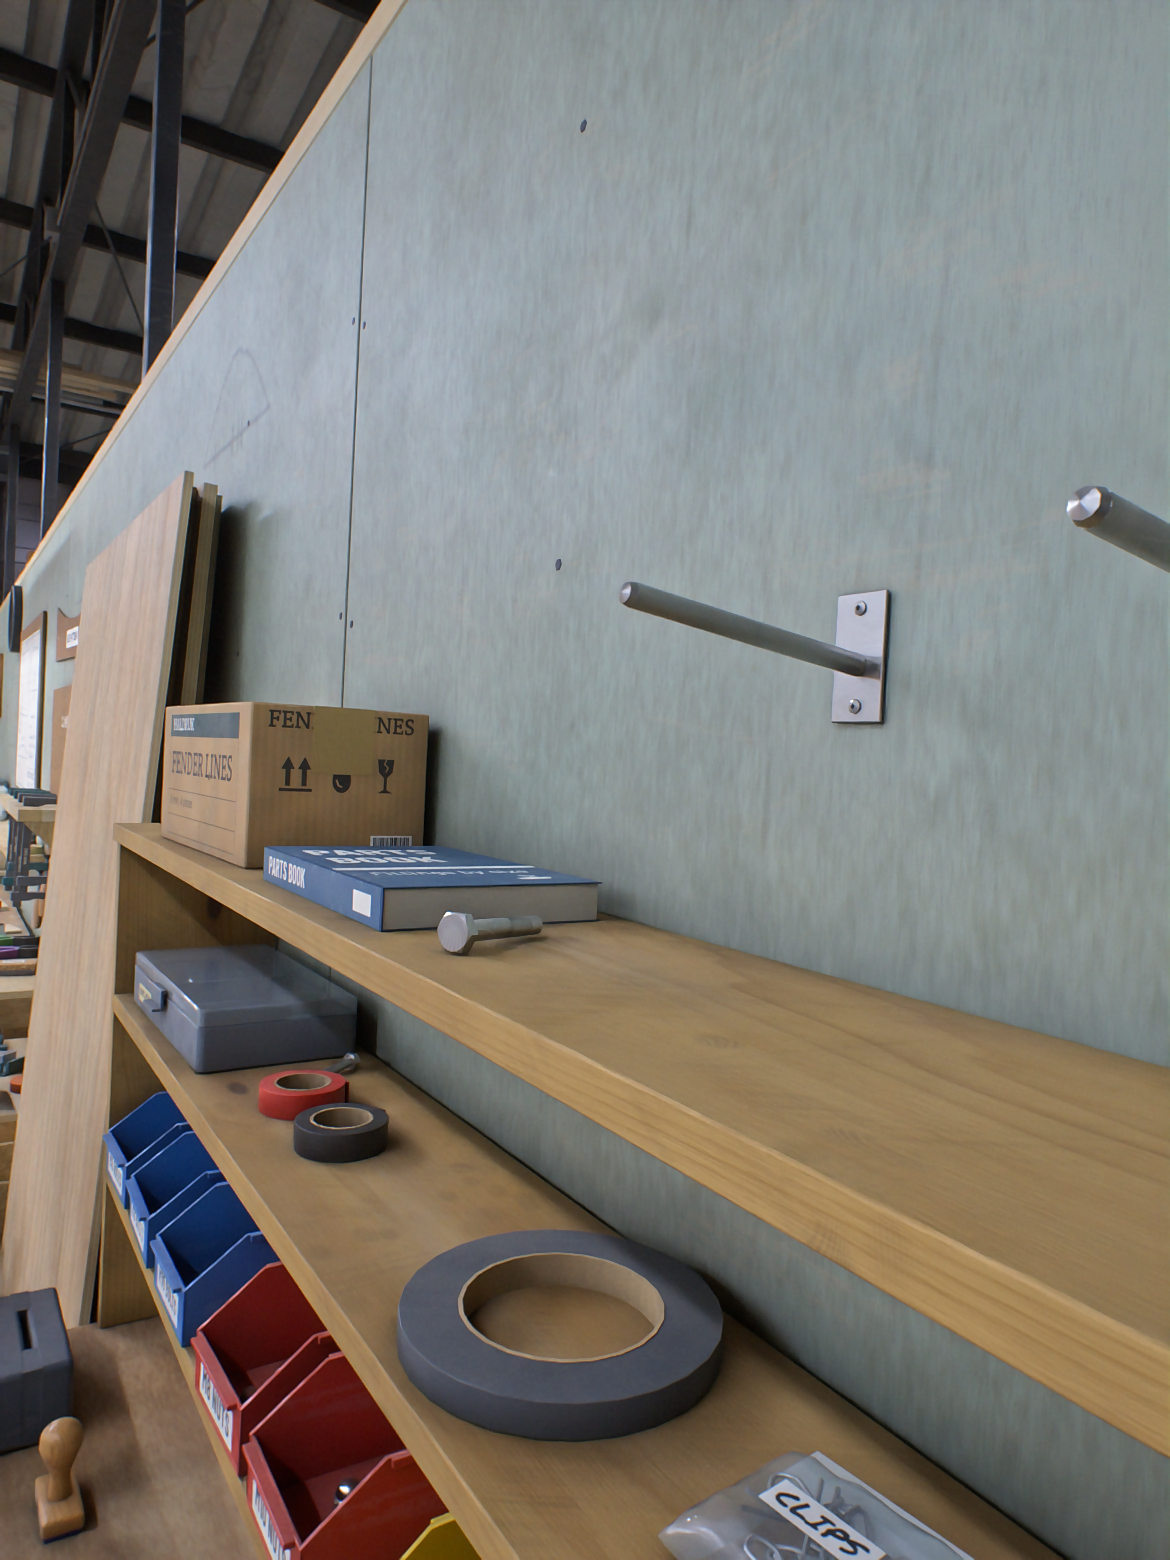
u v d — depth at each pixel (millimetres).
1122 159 360
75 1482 835
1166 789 340
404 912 513
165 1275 782
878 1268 213
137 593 1477
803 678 482
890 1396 427
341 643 1020
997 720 394
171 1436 921
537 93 718
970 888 402
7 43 4004
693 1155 265
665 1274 509
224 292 1487
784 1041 339
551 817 671
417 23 906
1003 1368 384
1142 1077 318
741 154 532
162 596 1307
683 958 477
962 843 406
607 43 643
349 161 1045
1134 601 351
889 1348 428
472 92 807
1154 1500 336
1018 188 394
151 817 1272
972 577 406
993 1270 191
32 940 3006
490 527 757
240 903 644
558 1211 609
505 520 738
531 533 705
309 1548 521
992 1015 392
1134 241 355
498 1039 355
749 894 509
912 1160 239
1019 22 396
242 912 640
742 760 516
